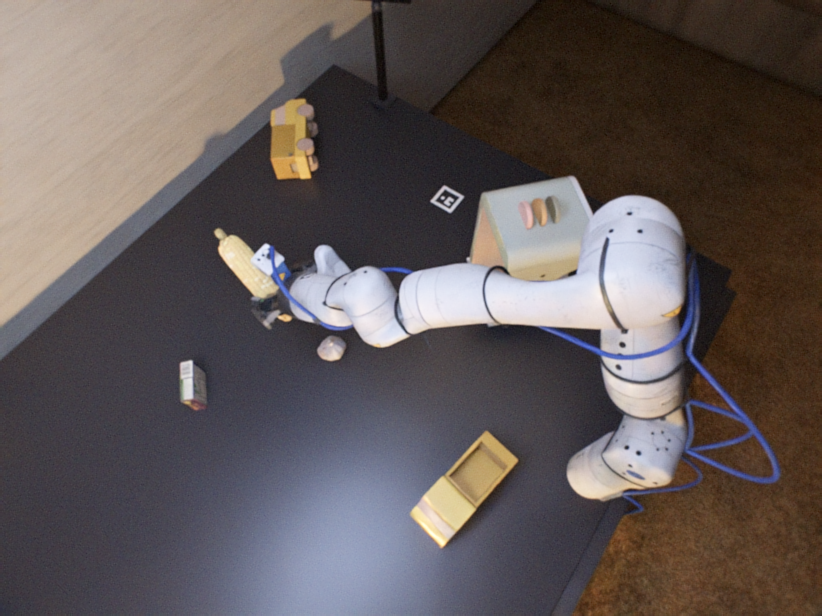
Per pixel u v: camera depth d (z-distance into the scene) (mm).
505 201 990
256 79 1453
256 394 1122
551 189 1000
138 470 1056
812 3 2294
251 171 1393
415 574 965
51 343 1183
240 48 1349
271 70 1481
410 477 1041
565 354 1150
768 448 562
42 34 959
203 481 1044
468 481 981
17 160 1044
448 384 1124
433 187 1359
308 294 731
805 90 2491
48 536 1004
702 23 2547
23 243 1150
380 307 630
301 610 943
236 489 1037
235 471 1052
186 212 1338
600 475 873
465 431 1079
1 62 930
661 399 599
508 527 997
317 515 1013
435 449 1064
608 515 1006
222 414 1104
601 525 999
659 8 2616
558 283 470
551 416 1090
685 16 2570
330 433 1082
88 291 1241
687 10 2545
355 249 1279
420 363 1146
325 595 952
